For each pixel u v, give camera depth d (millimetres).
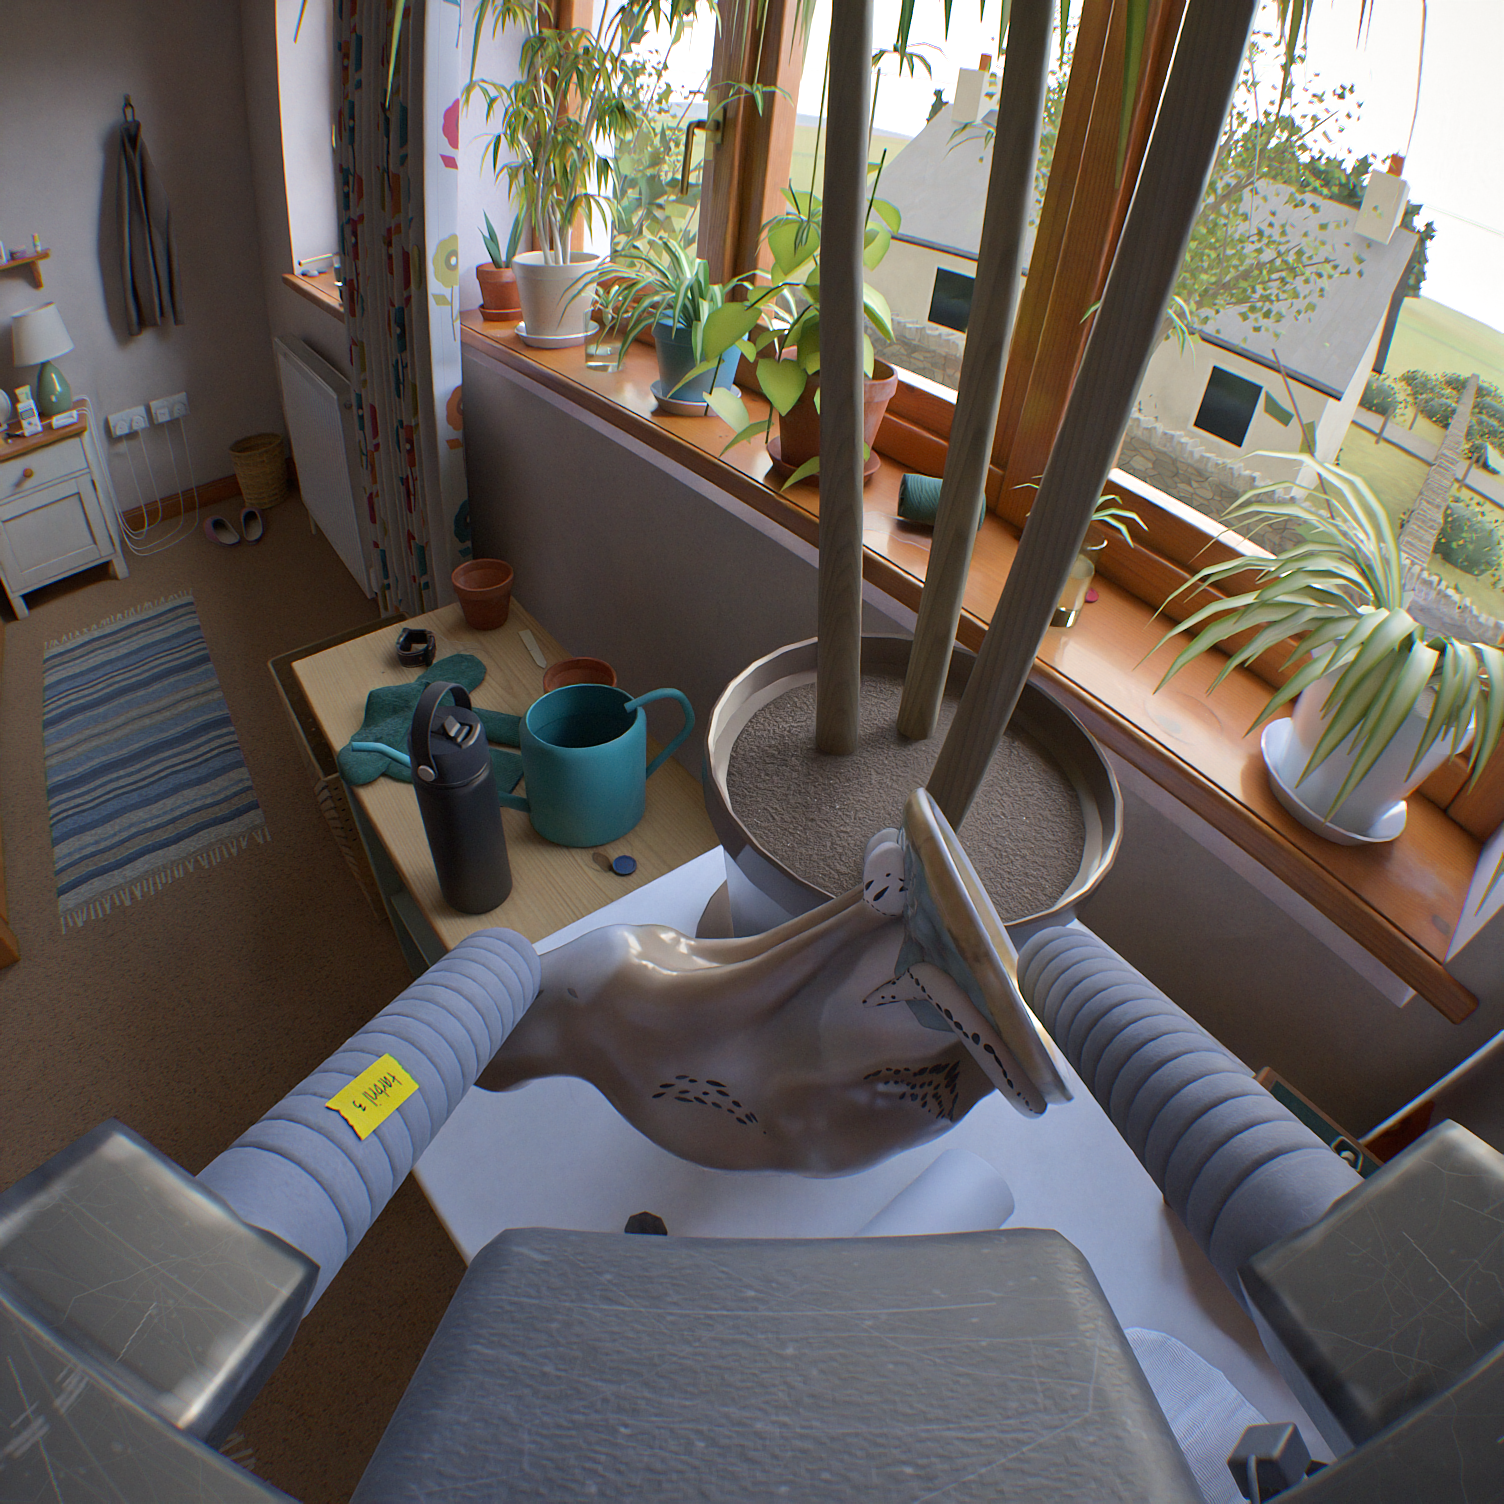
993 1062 122
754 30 800
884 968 145
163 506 2768
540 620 1477
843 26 237
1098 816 413
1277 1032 596
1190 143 169
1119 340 215
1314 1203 58
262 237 2359
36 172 1739
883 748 435
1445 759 472
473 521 1570
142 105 1839
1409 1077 501
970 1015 123
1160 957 676
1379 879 516
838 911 157
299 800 1839
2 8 1313
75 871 1587
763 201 938
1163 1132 82
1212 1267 396
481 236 1294
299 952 1544
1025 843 396
